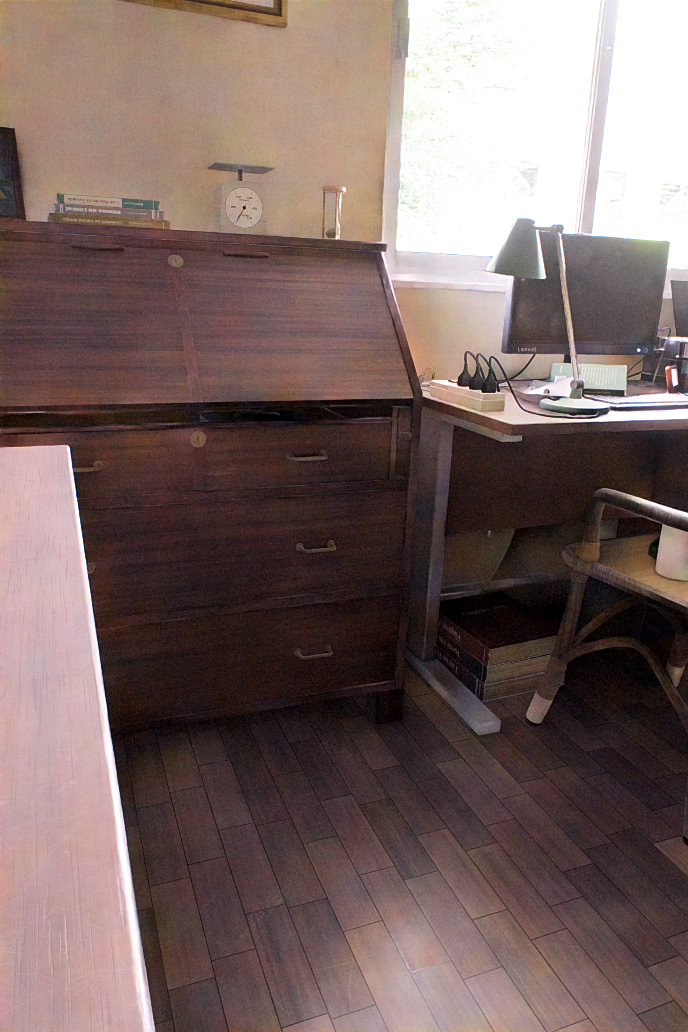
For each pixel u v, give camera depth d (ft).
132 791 4.941
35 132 5.270
